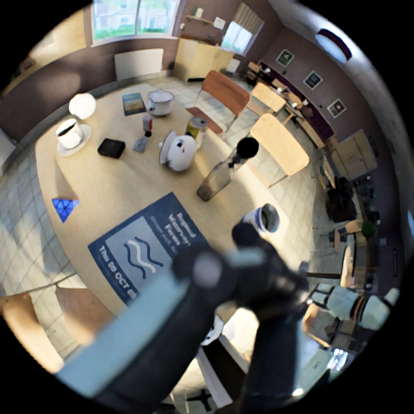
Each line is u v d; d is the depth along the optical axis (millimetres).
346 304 83
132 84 1498
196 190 382
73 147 290
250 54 2164
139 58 1088
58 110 846
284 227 449
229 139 1579
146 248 294
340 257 1947
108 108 385
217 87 718
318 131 2948
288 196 1624
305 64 1613
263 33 1267
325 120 2484
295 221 1530
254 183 462
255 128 701
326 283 1477
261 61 2572
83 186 285
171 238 319
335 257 1814
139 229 302
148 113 427
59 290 316
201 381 520
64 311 281
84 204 274
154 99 359
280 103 1018
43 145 251
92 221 271
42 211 675
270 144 713
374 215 1974
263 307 53
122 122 382
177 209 346
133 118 401
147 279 270
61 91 673
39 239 594
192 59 1376
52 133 275
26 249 479
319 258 1545
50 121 841
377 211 1808
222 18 765
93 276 229
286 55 1803
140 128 395
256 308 57
